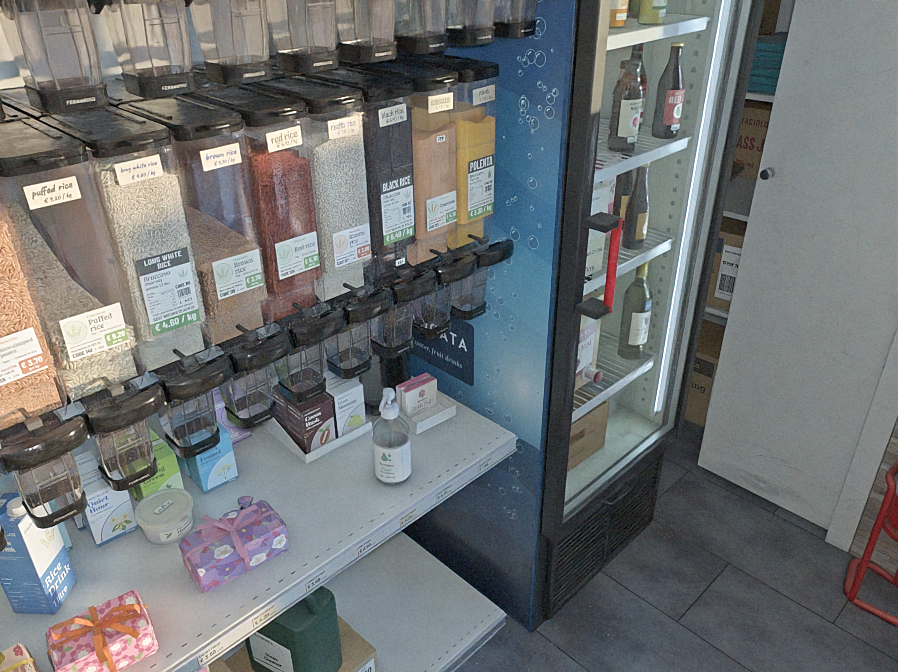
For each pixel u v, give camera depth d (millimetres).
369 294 1288
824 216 1975
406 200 1240
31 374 906
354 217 1179
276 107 1004
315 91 1094
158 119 952
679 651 1956
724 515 2391
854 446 2150
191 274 1004
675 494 2479
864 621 2036
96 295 1085
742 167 2563
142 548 1344
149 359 1045
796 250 2062
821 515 2311
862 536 2193
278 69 1257
